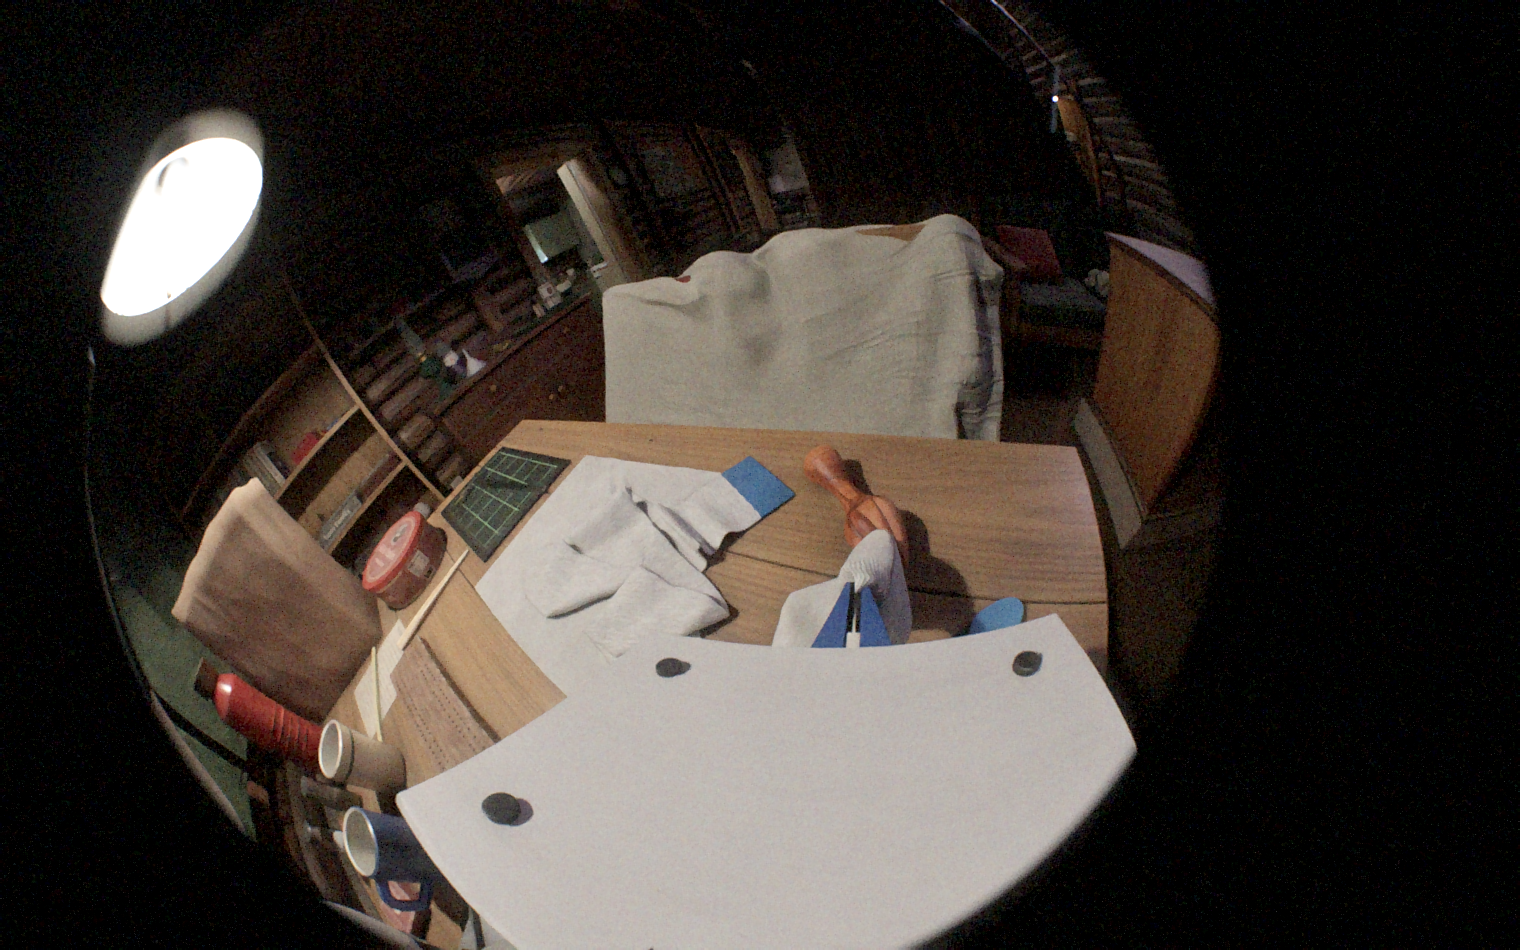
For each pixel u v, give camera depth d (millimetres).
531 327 1459
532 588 344
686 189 2905
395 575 395
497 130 1403
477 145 1334
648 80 1510
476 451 1261
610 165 2155
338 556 1015
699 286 737
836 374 648
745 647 65
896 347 517
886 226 448
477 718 215
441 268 1278
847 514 228
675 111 2372
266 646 187
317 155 498
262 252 573
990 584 144
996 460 206
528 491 521
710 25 721
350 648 319
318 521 950
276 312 714
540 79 1038
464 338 1587
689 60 1308
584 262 5200
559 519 428
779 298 685
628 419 1000
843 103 1017
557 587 330
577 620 291
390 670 306
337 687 276
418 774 165
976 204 929
